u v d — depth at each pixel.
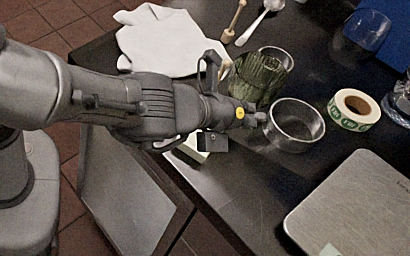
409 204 0.605
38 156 1.381
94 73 0.350
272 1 0.923
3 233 1.215
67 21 2.185
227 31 0.830
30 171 1.338
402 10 0.738
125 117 0.364
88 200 1.314
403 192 0.617
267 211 0.614
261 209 0.616
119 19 0.866
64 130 1.743
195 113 0.416
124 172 0.969
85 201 1.342
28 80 0.283
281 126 0.712
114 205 1.131
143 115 0.369
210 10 0.909
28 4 2.274
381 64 0.807
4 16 2.208
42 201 1.280
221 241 0.727
